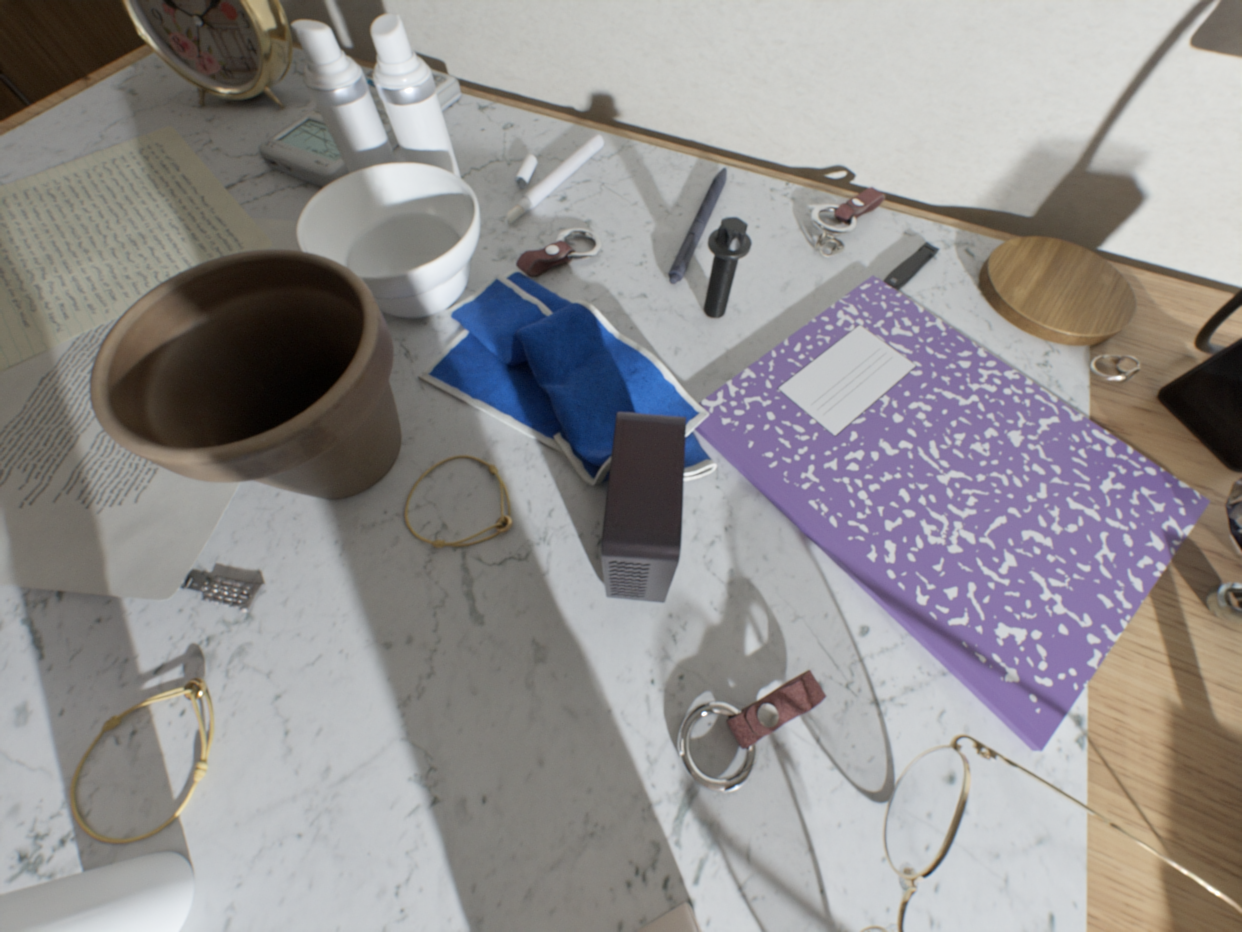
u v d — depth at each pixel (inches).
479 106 18.83
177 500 11.04
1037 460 11.65
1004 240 15.78
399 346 13.32
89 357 12.89
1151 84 12.78
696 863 8.25
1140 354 13.65
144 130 17.80
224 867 8.14
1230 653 10.01
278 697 9.32
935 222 16.02
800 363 12.90
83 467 11.45
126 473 11.38
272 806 8.54
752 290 14.48
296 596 10.20
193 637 9.80
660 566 7.76
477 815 8.52
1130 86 12.96
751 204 16.32
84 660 9.58
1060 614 9.99
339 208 13.11
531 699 9.37
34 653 9.62
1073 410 12.33
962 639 9.74
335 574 10.42
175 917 7.62
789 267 14.95
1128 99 13.17
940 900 8.07
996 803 8.70
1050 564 10.47
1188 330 14.09
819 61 15.21
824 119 16.40
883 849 8.37
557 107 19.84
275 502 11.16
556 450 11.89
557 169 16.31
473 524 10.98
